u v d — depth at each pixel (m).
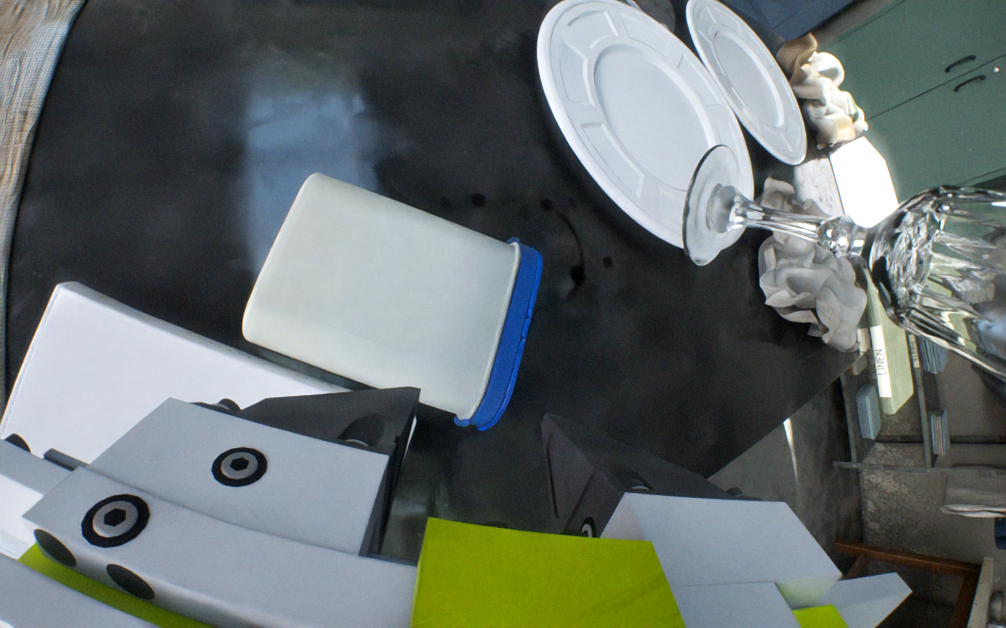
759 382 0.337
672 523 0.061
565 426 0.118
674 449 0.274
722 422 0.304
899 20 1.126
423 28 0.246
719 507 0.067
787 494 0.414
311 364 0.165
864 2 1.469
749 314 0.347
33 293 0.128
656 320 0.287
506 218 0.245
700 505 0.067
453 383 0.172
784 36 1.824
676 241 0.284
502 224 0.243
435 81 0.241
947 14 0.959
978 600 0.904
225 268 0.172
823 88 0.505
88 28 0.149
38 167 0.134
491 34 0.271
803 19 1.696
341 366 0.162
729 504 0.069
